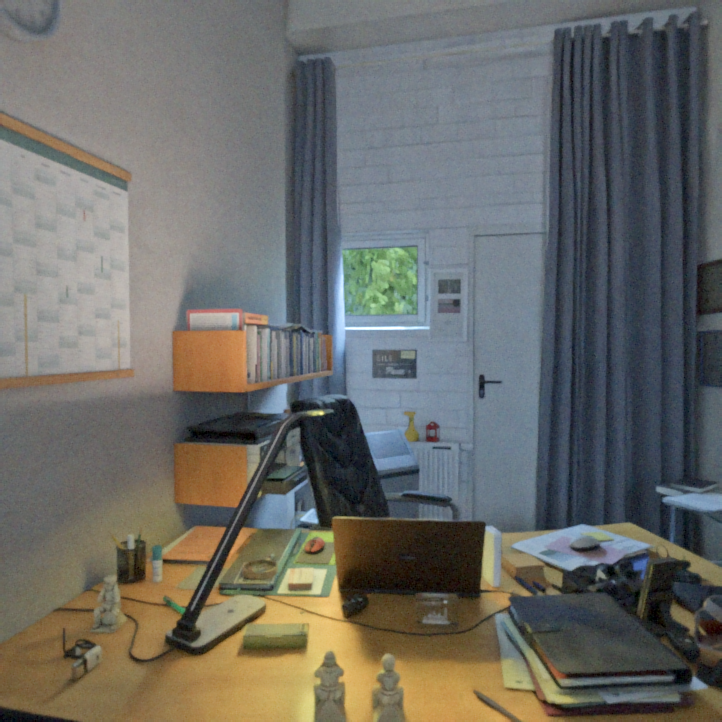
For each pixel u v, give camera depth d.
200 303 2.165
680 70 3.443
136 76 1.771
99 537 1.617
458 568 1.449
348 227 4.032
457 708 1.037
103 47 1.621
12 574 1.324
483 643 1.261
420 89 3.885
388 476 3.394
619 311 3.444
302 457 2.402
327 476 2.370
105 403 1.638
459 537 1.398
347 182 4.023
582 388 3.621
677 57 3.451
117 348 1.684
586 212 3.474
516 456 3.827
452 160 3.851
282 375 2.321
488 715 1.017
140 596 1.498
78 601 1.469
